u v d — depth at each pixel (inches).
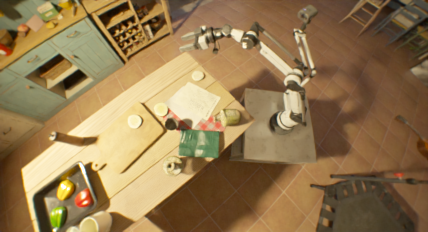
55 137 19.26
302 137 32.95
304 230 43.03
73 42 49.15
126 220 19.78
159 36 79.89
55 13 45.13
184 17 94.41
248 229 44.28
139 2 70.57
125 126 26.01
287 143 32.46
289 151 31.64
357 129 58.84
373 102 65.07
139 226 44.60
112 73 74.02
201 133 25.86
